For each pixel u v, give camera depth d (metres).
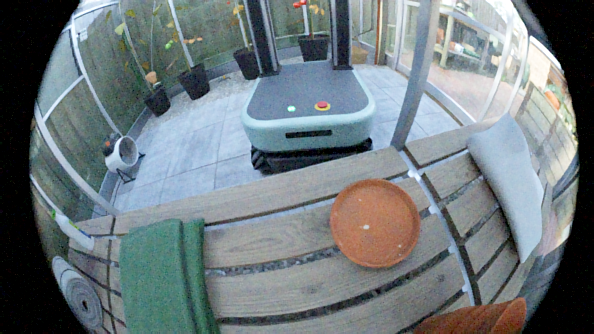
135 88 1.227
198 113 1.141
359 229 0.241
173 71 1.470
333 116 0.485
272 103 0.565
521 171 0.147
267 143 0.543
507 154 0.184
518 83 0.242
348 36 0.585
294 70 0.745
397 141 0.328
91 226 0.251
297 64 0.800
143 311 0.116
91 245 0.192
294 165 0.638
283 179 0.319
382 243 0.221
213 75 1.580
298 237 0.249
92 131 0.627
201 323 0.135
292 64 0.808
